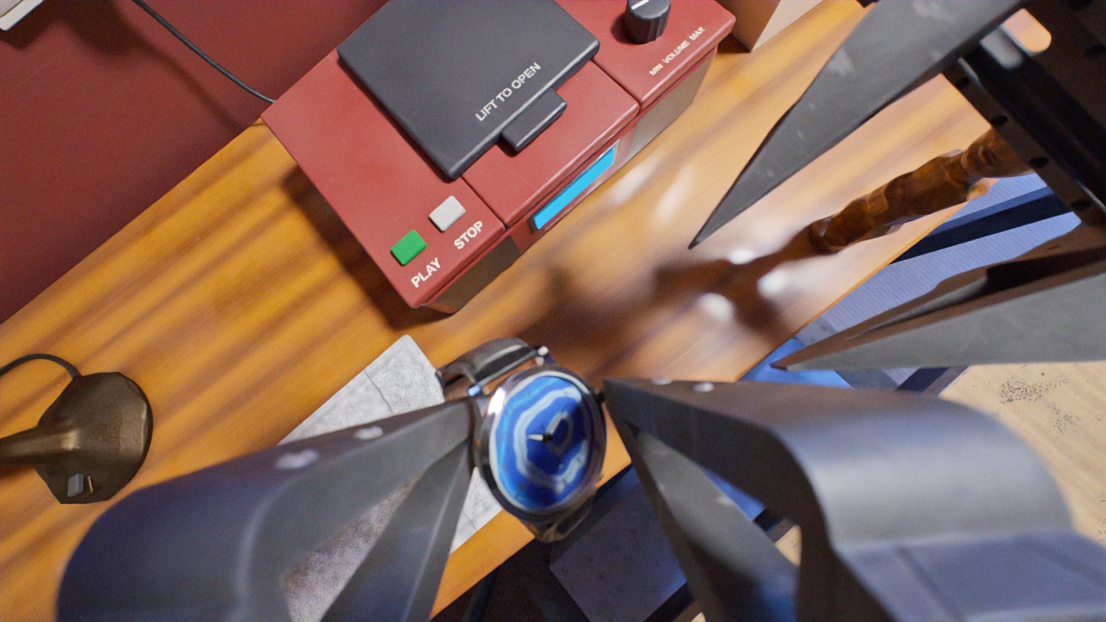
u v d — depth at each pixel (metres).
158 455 0.333
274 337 0.335
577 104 0.235
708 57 0.248
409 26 0.250
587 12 0.244
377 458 0.052
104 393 0.332
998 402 0.264
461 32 0.243
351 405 0.311
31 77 0.274
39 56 0.269
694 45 0.230
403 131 0.250
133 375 0.350
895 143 0.285
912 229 0.274
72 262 0.394
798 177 0.291
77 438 0.314
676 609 0.293
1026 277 0.095
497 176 0.235
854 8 0.305
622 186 0.310
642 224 0.303
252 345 0.337
